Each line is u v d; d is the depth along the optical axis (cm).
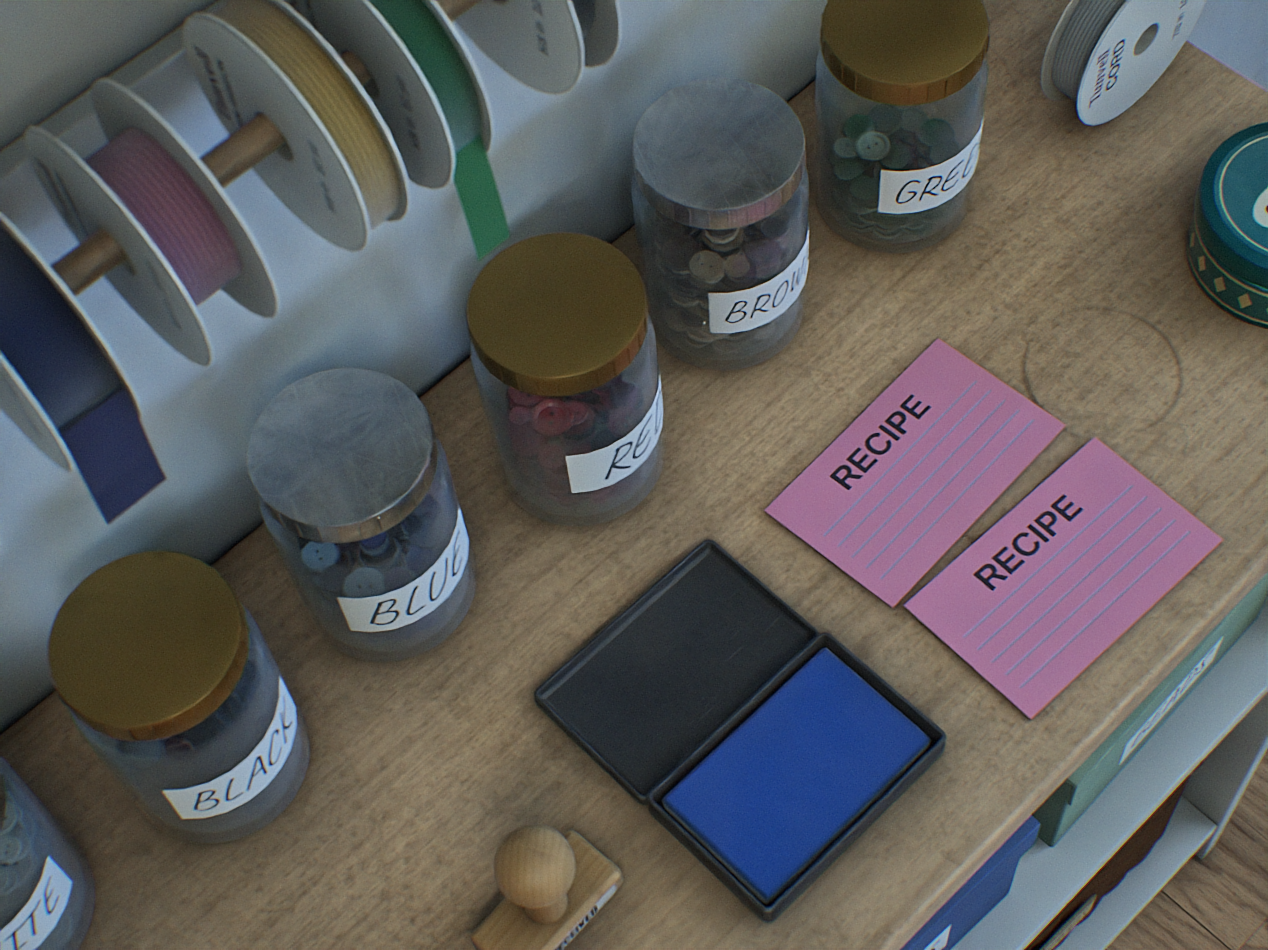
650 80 93.8
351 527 77.9
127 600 76.5
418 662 88.3
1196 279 96.1
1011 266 97.4
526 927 80.0
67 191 60.7
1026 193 99.7
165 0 68.2
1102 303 96.0
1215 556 88.6
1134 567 88.3
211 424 85.6
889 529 90.0
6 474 77.8
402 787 85.3
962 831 82.8
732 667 86.9
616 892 82.3
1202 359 94.0
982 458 91.7
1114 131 101.4
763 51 99.7
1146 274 96.7
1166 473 90.9
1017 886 119.3
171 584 76.7
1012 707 85.5
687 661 87.2
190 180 59.2
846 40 89.0
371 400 80.6
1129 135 101.2
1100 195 99.3
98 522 84.1
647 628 88.1
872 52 88.5
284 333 85.3
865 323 96.2
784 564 89.7
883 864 82.2
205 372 83.0
